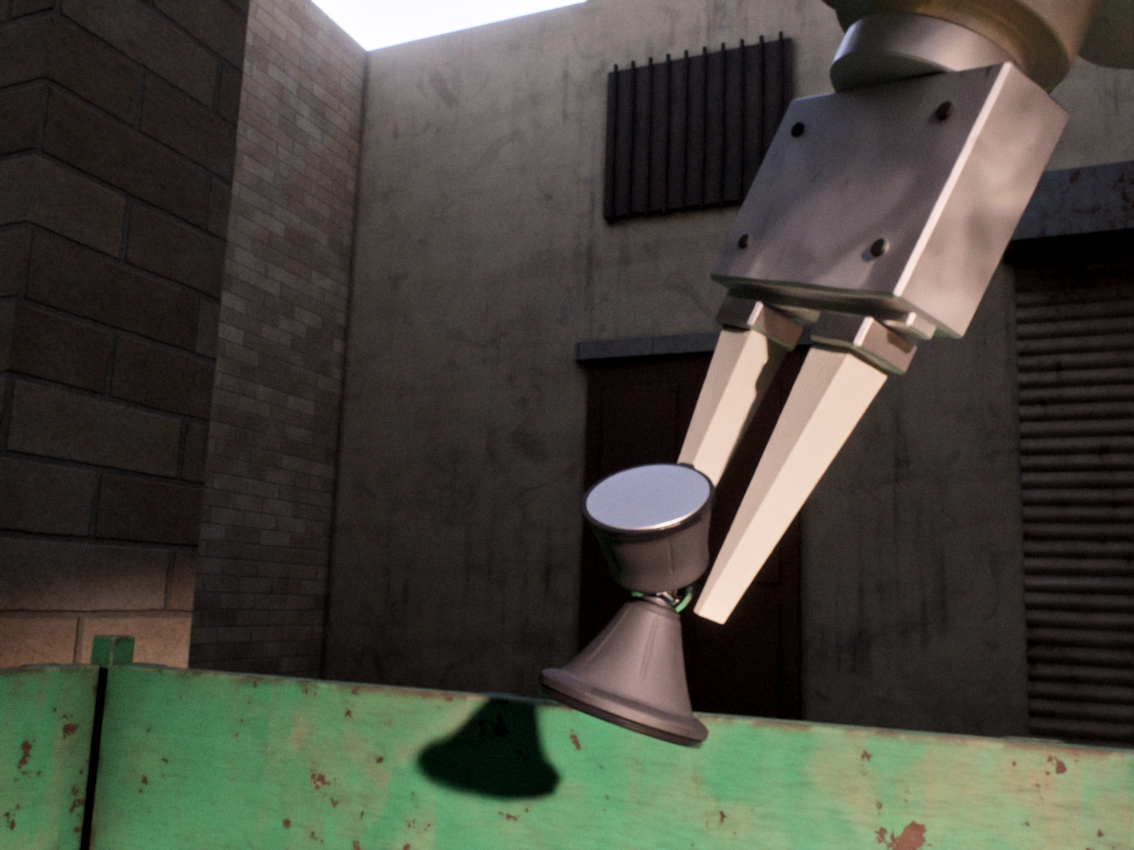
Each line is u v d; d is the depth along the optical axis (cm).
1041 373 429.1
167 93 125.3
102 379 115.0
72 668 67.7
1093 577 409.2
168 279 124.7
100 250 115.2
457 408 547.9
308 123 558.5
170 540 124.0
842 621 447.3
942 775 47.3
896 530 443.8
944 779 47.3
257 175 517.8
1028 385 429.7
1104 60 41.8
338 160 584.0
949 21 32.9
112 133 117.2
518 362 536.6
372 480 563.7
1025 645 415.8
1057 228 411.4
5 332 104.9
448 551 536.3
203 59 131.3
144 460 120.5
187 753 66.1
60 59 110.8
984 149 30.8
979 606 425.3
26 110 109.2
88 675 68.8
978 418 437.0
